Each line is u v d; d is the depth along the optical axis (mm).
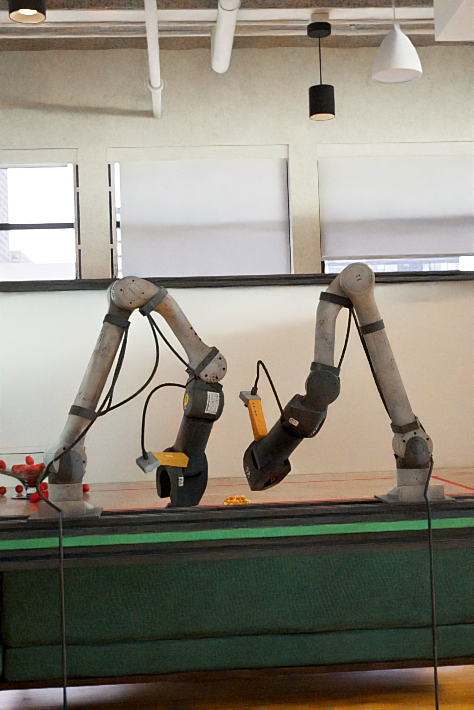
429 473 1876
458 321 2891
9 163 6789
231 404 2822
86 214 6752
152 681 3246
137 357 2802
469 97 6965
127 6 5182
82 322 2791
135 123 6796
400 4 5296
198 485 2028
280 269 6893
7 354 2769
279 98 6871
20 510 2208
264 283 2812
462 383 2886
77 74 6780
